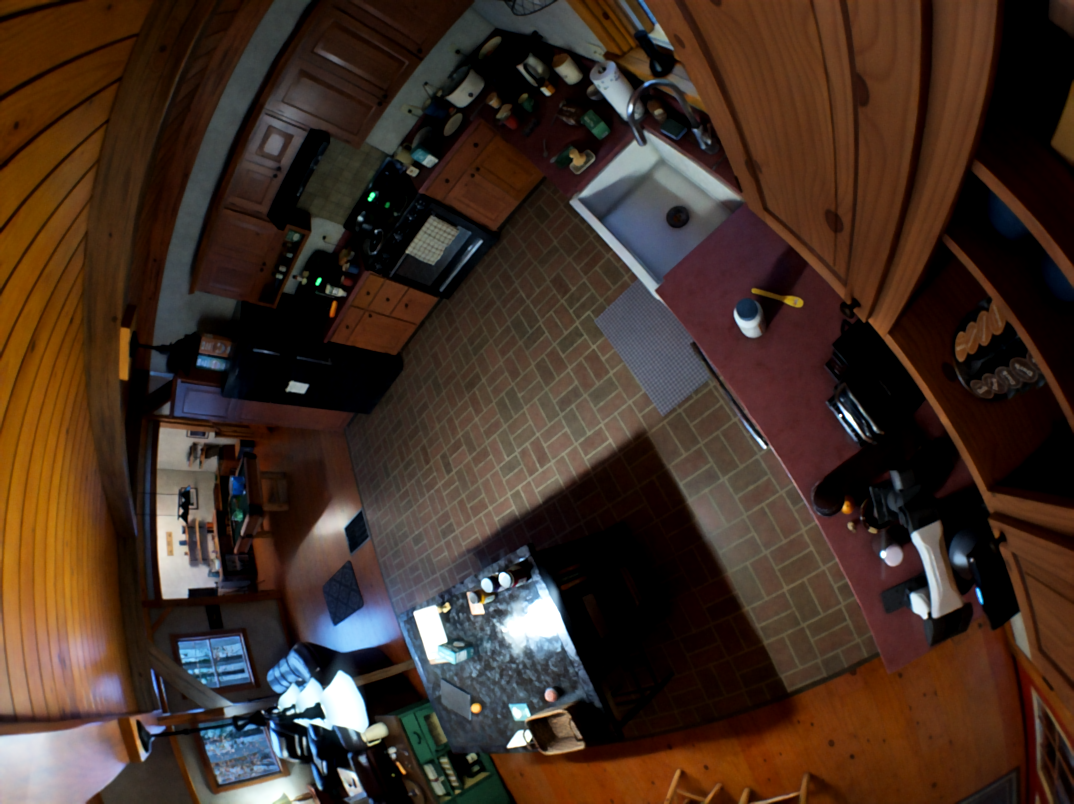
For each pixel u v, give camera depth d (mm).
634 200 1705
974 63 62
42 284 520
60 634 581
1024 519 236
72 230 627
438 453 3467
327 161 2543
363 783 2225
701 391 2050
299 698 1118
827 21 139
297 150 2126
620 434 2353
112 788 1893
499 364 3087
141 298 2515
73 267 727
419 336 3872
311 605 5299
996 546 289
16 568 392
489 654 1631
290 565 6012
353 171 2717
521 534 2761
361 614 4200
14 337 415
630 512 2247
